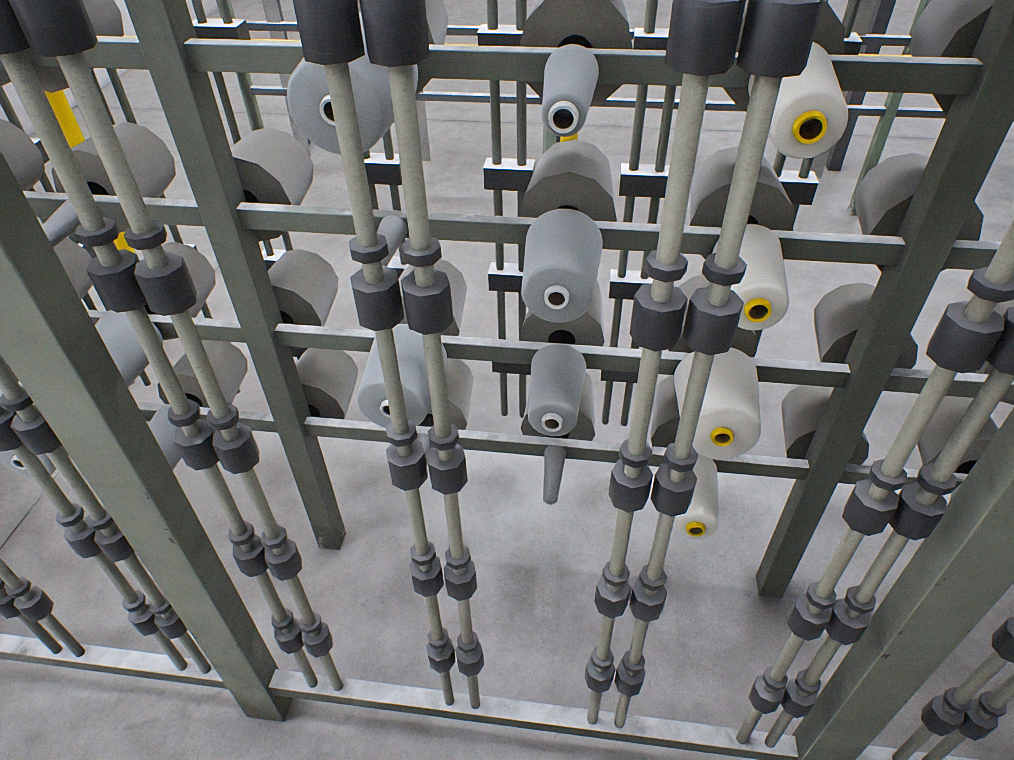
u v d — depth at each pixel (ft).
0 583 4.382
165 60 3.361
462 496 6.609
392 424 2.819
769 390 7.591
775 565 5.479
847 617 3.320
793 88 2.680
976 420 2.393
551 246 3.412
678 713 5.117
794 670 5.335
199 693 5.287
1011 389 4.091
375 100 2.871
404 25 1.730
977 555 2.774
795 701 3.902
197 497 6.657
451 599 5.824
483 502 6.554
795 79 2.713
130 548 3.815
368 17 1.729
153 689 5.316
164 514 3.411
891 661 3.407
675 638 5.540
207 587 3.872
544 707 4.653
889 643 3.302
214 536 6.328
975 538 2.706
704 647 5.481
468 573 3.531
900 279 3.634
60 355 2.692
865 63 3.016
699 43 1.658
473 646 4.024
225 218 3.939
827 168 11.334
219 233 4.015
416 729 5.068
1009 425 2.501
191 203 4.012
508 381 7.771
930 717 3.894
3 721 5.161
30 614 4.462
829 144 2.747
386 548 6.201
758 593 5.797
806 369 4.195
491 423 7.302
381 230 3.758
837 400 4.344
